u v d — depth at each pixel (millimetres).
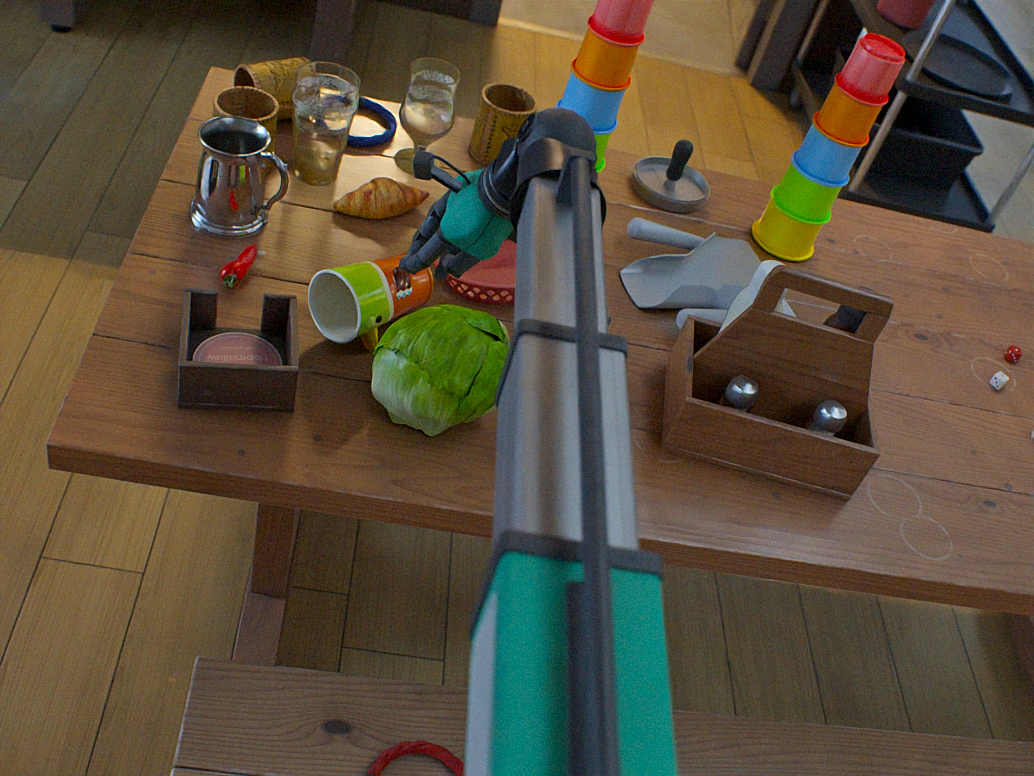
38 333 2171
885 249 1722
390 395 1151
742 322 1221
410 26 3500
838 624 2126
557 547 595
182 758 1174
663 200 1634
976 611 2238
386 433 1185
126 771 1589
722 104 3628
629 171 1702
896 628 2154
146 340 1198
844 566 1205
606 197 1631
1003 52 3224
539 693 529
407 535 2035
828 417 1235
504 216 1049
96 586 1798
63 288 2279
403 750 1231
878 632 2135
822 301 1572
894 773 1377
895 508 1293
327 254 1380
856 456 1232
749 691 1963
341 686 1285
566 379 711
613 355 739
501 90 1612
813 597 2162
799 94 3655
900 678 2065
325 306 1272
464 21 3617
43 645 1698
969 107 2856
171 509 1947
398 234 1444
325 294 1270
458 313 1166
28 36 2945
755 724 1384
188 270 1297
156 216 1354
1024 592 1243
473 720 577
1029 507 1354
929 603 2224
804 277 1167
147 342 1197
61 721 1618
